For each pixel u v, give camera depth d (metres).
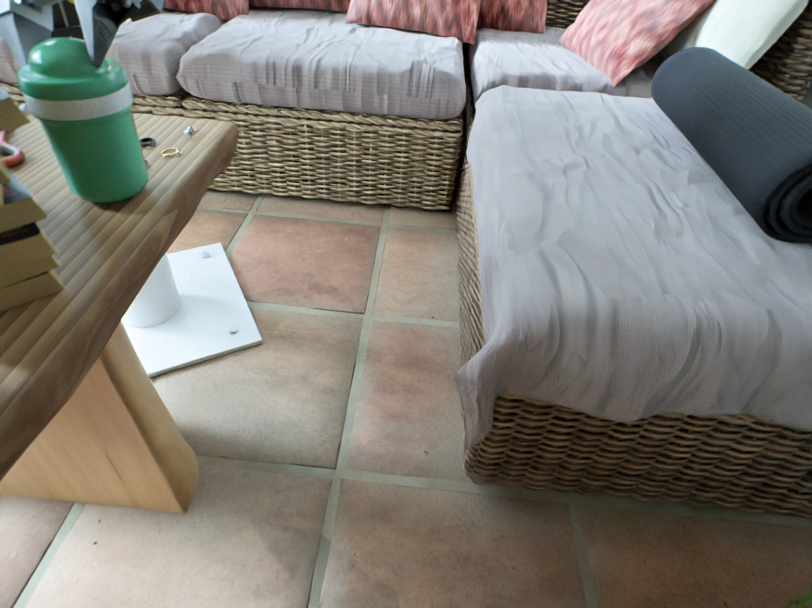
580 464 0.804
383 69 1.310
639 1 1.308
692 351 0.609
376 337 1.149
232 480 0.861
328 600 0.728
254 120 1.410
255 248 1.384
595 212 0.781
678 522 0.852
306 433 0.942
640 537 0.828
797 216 0.702
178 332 1.104
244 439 0.924
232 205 1.551
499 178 0.889
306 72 1.320
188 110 1.412
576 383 0.655
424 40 1.537
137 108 1.414
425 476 0.890
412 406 1.006
